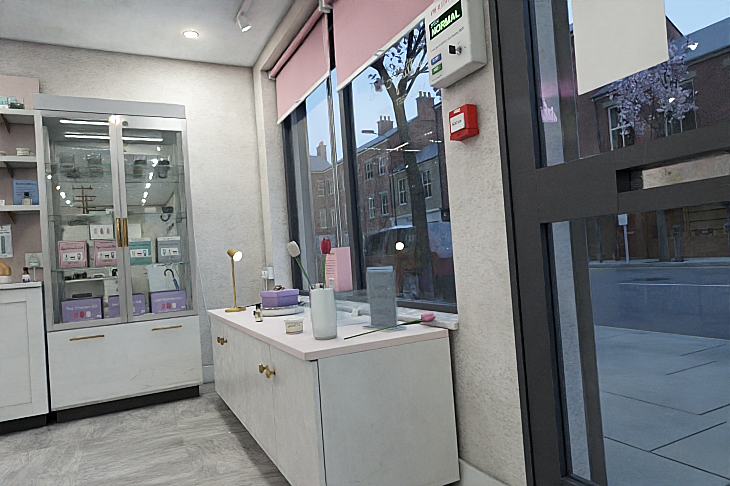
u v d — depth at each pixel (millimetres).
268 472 1873
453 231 1564
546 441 1268
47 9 2690
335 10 2521
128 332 2845
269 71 3474
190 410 2770
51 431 2581
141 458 2111
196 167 3447
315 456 1381
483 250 1440
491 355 1434
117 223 2796
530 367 1303
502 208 1359
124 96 3263
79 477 1962
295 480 1565
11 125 2940
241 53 3411
